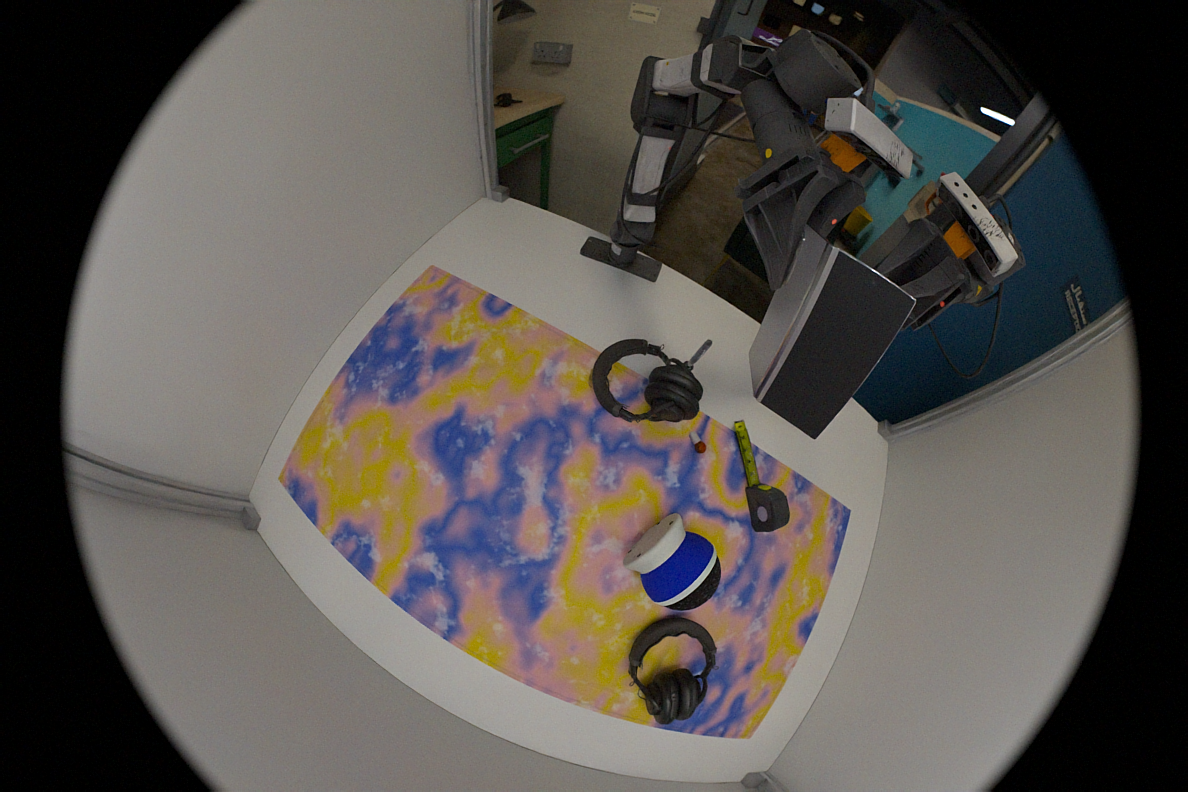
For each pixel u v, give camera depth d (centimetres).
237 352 27.3
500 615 42.4
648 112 33.2
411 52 21.5
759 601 48.9
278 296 32.2
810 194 15.4
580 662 41.5
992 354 45.8
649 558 38.9
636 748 35.7
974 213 7.3
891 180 163.1
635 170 45.4
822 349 19.5
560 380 57.0
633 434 55.3
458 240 64.8
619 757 34.5
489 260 63.8
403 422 49.7
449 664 37.5
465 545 45.2
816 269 17.0
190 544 14.2
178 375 14.9
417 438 49.3
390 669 34.3
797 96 12.3
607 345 60.9
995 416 29.9
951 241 11.2
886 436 66.2
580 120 85.4
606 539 49.3
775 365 23.6
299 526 38.8
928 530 41.1
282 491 39.8
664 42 46.7
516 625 42.2
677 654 43.9
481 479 49.2
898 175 10.6
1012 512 18.7
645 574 41.0
